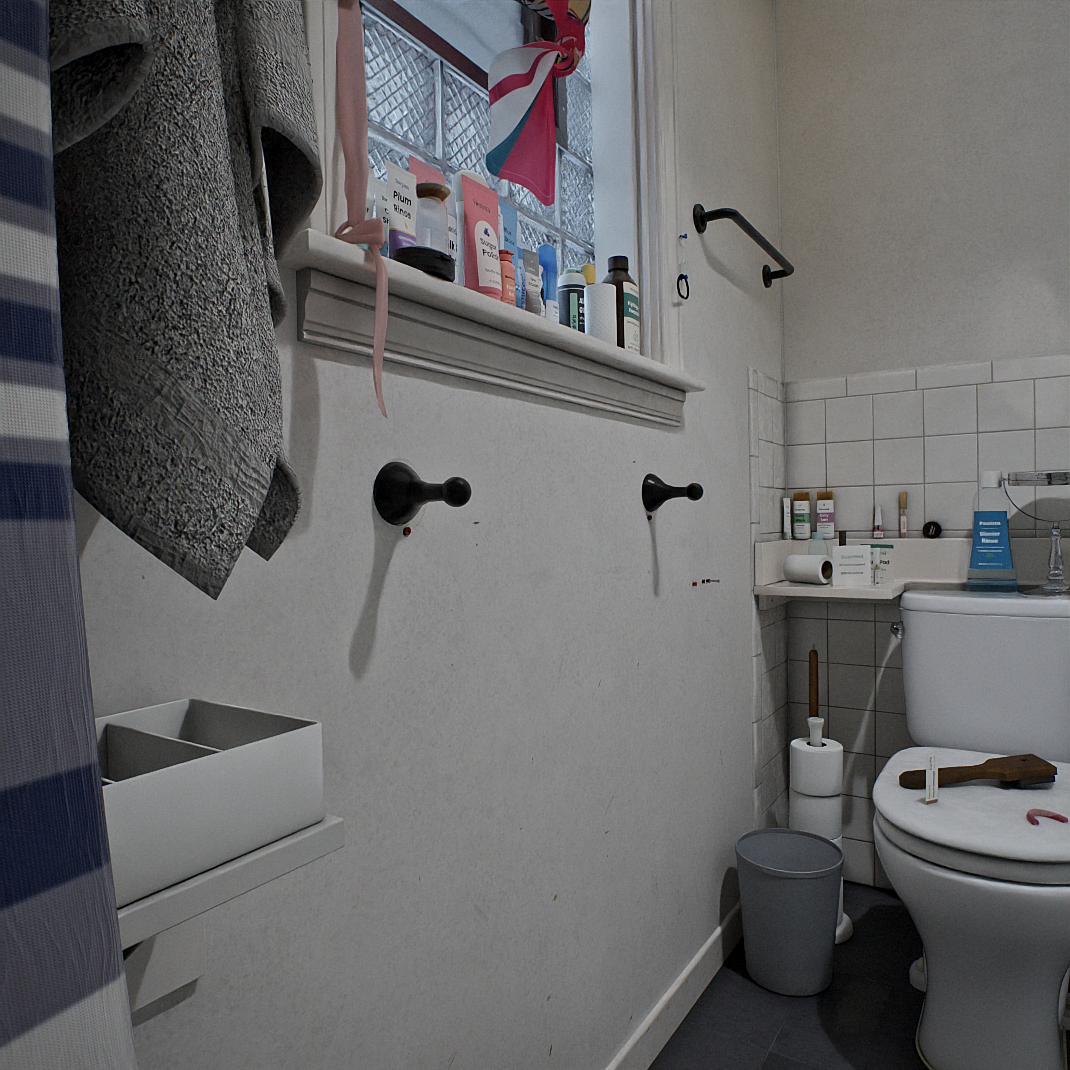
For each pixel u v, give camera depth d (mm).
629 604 1225
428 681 824
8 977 272
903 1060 1261
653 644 1301
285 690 667
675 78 1344
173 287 409
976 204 1700
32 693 286
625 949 1213
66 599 300
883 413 1821
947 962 1193
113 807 376
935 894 1116
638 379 1210
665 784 1342
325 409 706
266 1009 646
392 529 779
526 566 981
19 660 283
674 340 1348
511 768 952
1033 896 1038
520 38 1208
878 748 1851
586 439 1111
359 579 741
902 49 1770
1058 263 1618
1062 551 1609
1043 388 1637
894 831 1187
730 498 1625
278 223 576
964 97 1703
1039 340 1643
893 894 1833
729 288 1628
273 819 459
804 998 1441
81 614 307
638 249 1336
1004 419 1680
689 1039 1335
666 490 1261
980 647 1512
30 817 283
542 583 1012
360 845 740
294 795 472
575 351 1031
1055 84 1605
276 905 657
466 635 878
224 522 428
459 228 1009
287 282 669
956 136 1716
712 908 1537
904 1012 1387
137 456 402
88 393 405
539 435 1007
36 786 286
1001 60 1659
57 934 290
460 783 868
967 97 1700
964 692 1533
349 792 728
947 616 1547
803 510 1907
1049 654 1448
